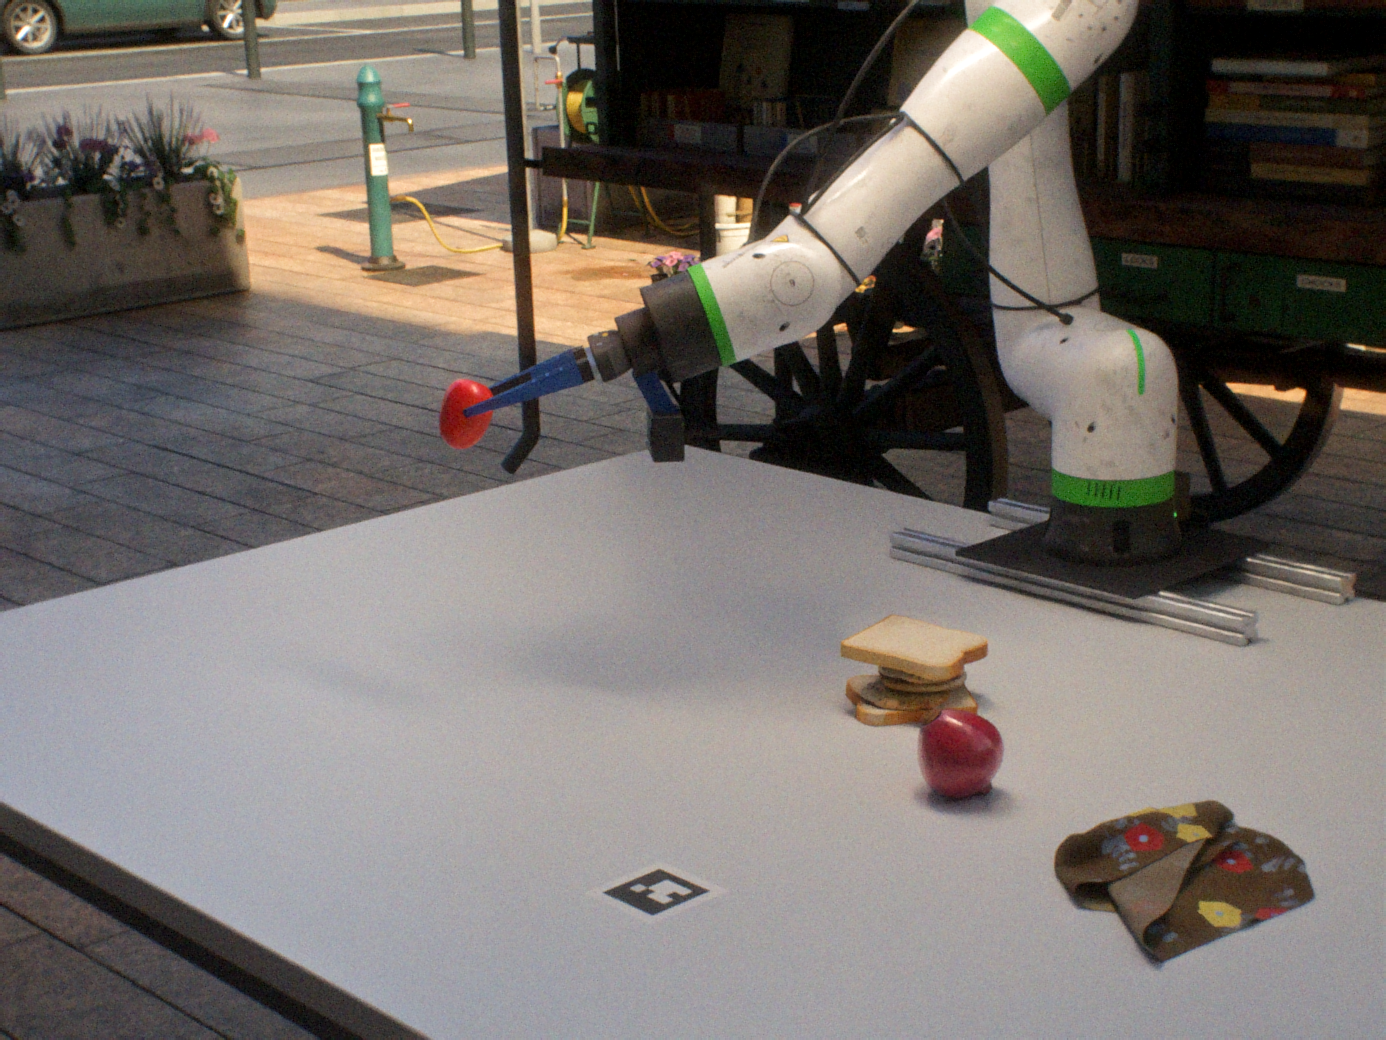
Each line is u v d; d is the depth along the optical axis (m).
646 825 1.971
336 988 1.705
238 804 2.047
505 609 2.564
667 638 2.449
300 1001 1.749
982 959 1.713
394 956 1.749
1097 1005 1.641
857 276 2.393
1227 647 2.367
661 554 2.752
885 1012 1.639
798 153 4.927
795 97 5.050
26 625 2.562
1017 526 2.792
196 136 9.691
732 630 2.468
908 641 2.215
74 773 2.132
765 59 5.264
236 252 9.811
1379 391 4.782
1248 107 4.113
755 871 1.874
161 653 2.455
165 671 2.398
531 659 2.398
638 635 2.462
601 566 2.712
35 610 2.614
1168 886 1.790
